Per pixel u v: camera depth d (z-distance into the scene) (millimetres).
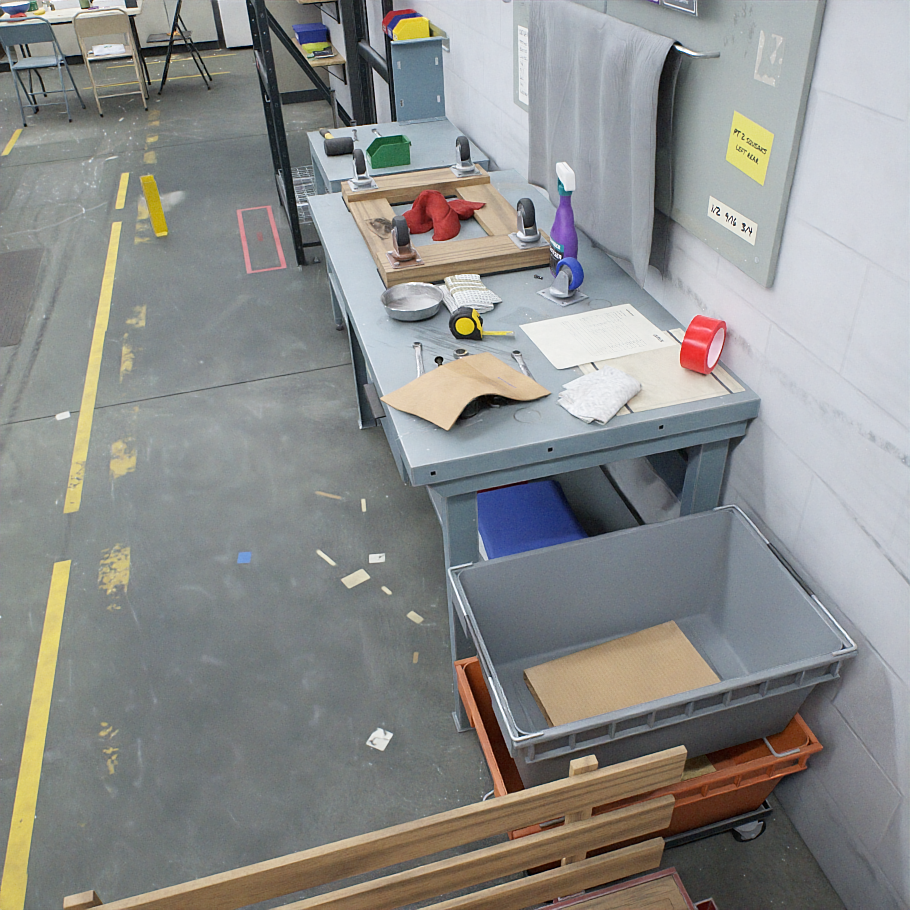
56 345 3766
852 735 1536
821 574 1538
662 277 1889
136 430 3178
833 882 1695
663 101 1709
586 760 1235
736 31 1442
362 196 2521
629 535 1632
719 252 1637
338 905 1252
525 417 1603
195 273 4336
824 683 1595
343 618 2360
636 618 1743
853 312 1317
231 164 5819
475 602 1611
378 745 2022
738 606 1673
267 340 3709
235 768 1988
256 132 6450
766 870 1735
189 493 2851
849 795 1582
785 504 1610
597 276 2093
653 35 1621
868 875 1568
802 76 1300
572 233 2005
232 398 3331
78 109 7353
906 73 1119
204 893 1133
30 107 7514
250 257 4472
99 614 2413
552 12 2042
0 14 9018
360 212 2447
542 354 1793
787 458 1574
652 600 1731
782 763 1561
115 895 1753
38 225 5029
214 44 9268
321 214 2532
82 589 2499
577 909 1465
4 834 1874
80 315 4002
